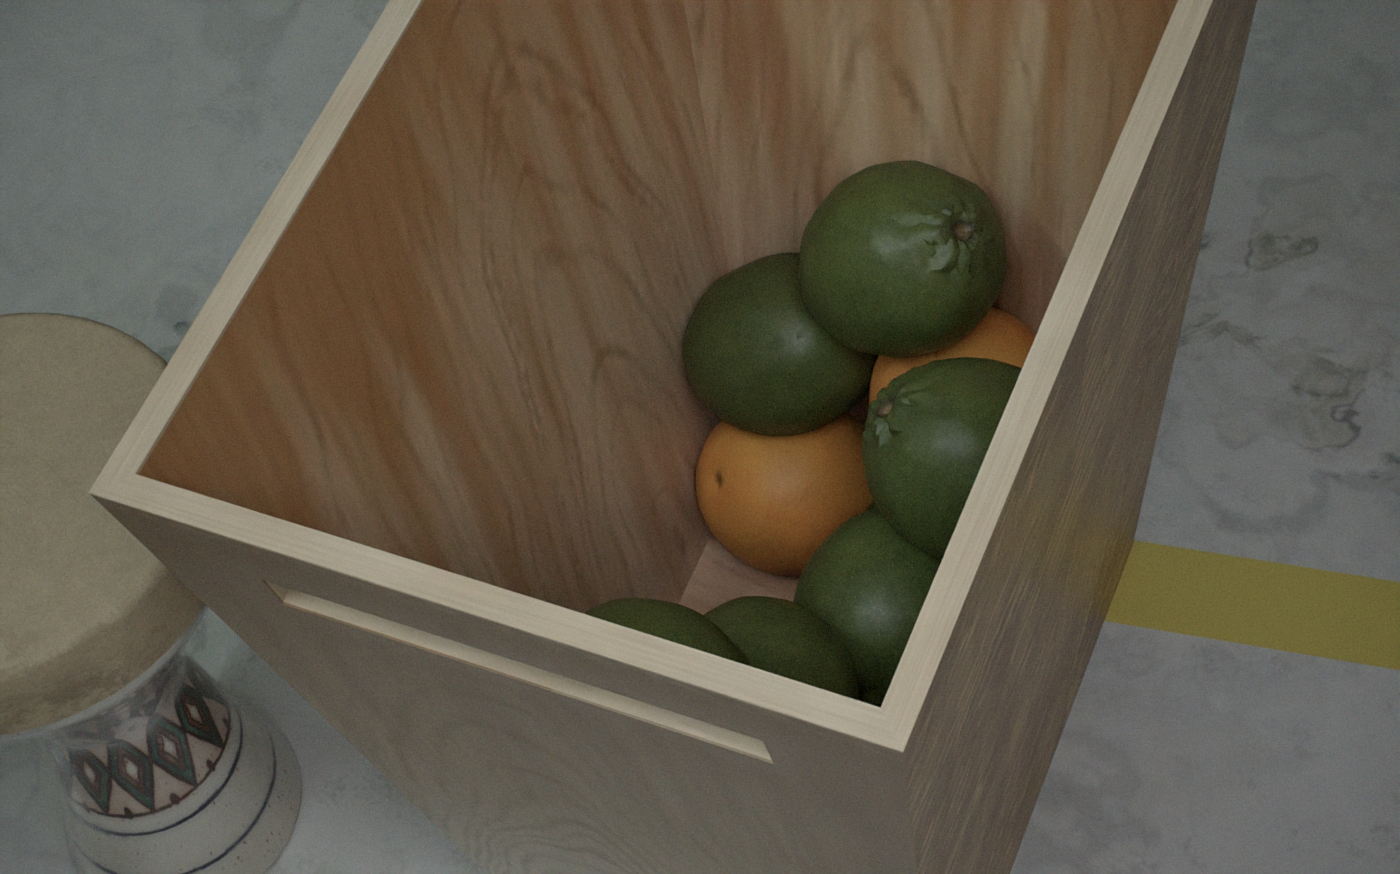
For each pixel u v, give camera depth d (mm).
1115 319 686
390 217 710
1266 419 985
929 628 577
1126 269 674
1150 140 644
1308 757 909
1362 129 1053
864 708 569
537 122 775
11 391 798
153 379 794
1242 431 983
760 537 914
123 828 896
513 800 756
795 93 858
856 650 825
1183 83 663
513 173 769
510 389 797
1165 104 649
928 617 579
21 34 1175
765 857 699
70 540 766
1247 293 1017
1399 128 1051
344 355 703
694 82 871
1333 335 1002
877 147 860
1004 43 807
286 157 1117
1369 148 1048
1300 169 1046
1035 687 787
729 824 681
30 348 806
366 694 706
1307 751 910
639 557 915
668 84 853
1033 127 827
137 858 907
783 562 921
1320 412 984
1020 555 651
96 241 1104
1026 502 630
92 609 752
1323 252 1023
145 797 884
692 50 864
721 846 707
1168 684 930
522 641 599
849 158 869
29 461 783
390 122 699
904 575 826
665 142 860
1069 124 820
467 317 762
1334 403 985
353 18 1156
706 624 749
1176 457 981
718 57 861
